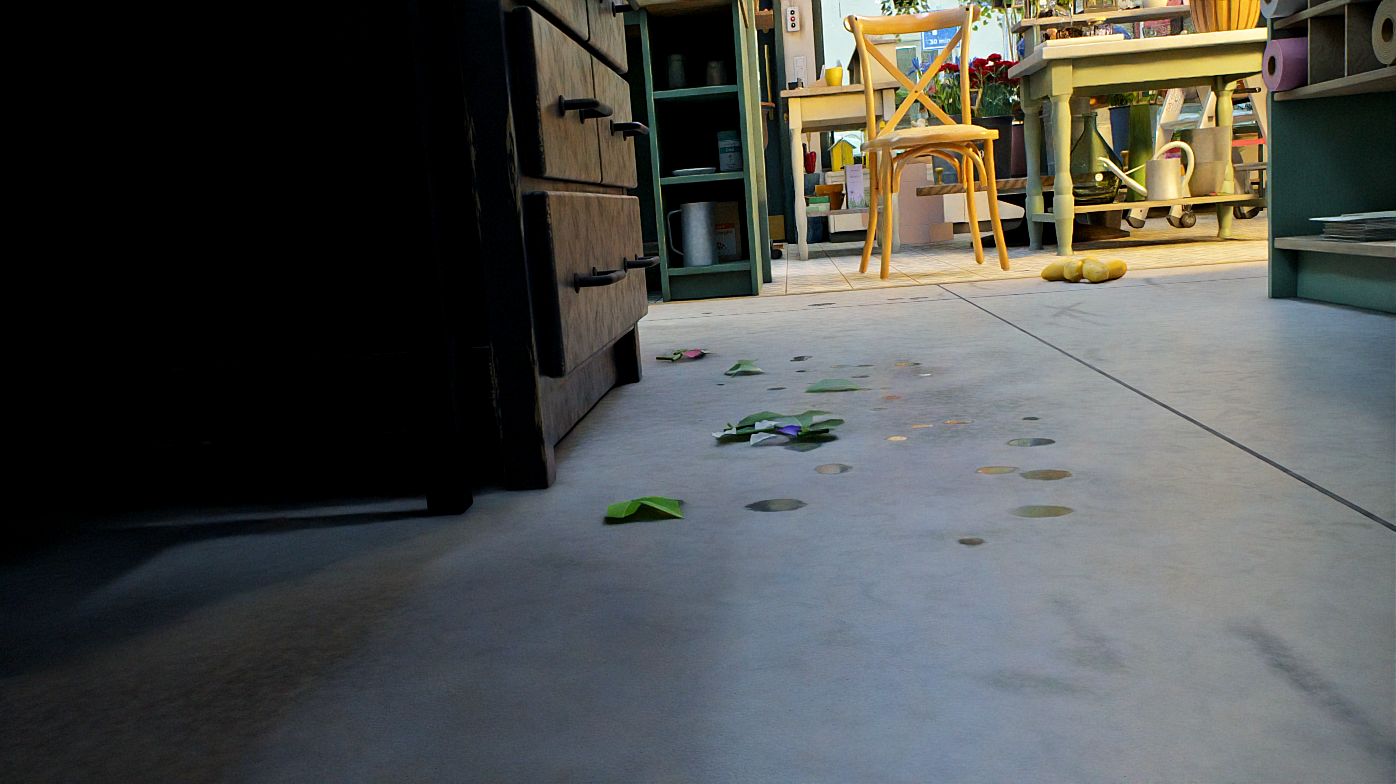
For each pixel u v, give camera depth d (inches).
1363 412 47.72
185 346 46.20
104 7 44.34
